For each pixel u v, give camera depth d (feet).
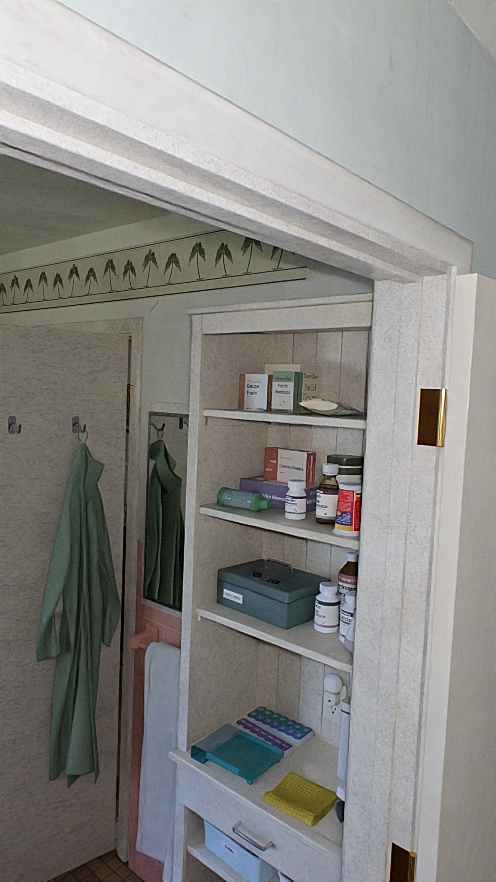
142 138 1.560
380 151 2.452
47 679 7.085
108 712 7.626
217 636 5.563
